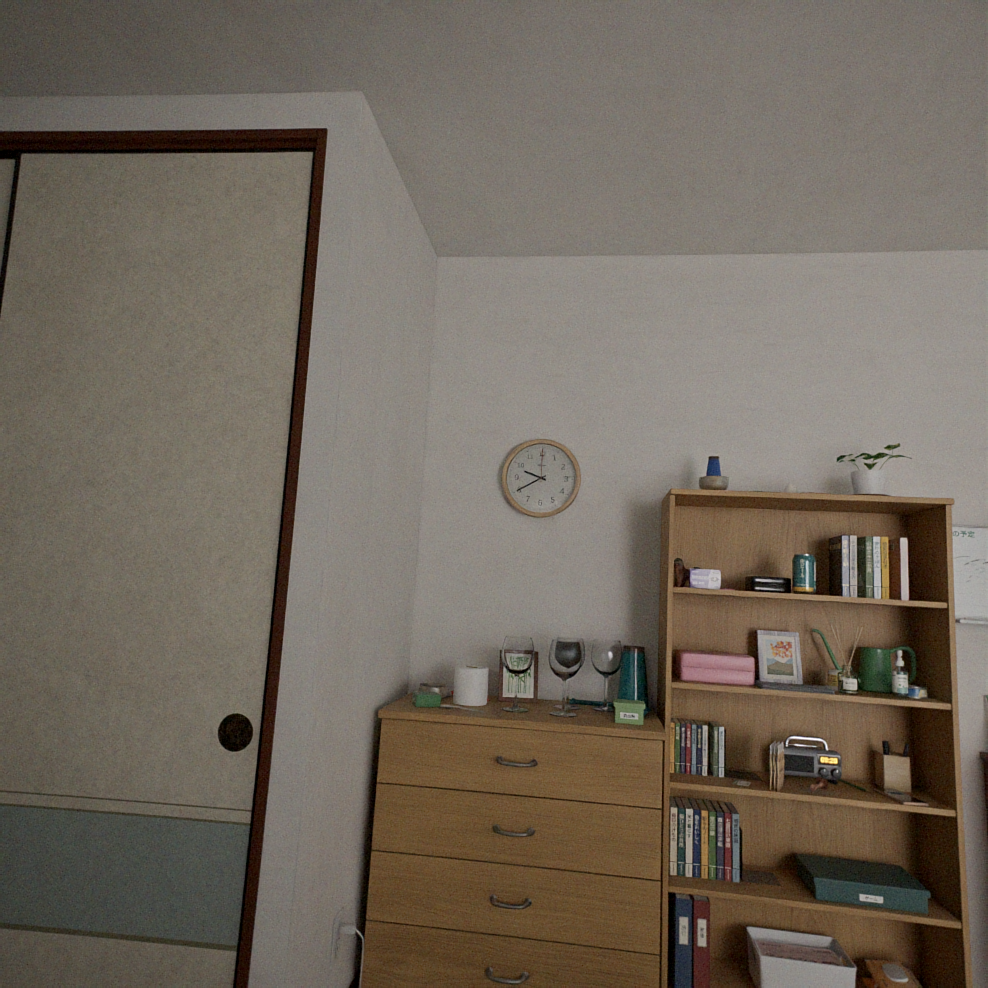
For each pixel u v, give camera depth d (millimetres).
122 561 1845
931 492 2494
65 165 2019
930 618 2282
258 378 1867
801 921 2350
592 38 1696
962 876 2075
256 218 1928
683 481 2599
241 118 1950
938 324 2566
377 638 2222
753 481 2570
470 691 2320
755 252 2666
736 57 1734
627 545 2593
